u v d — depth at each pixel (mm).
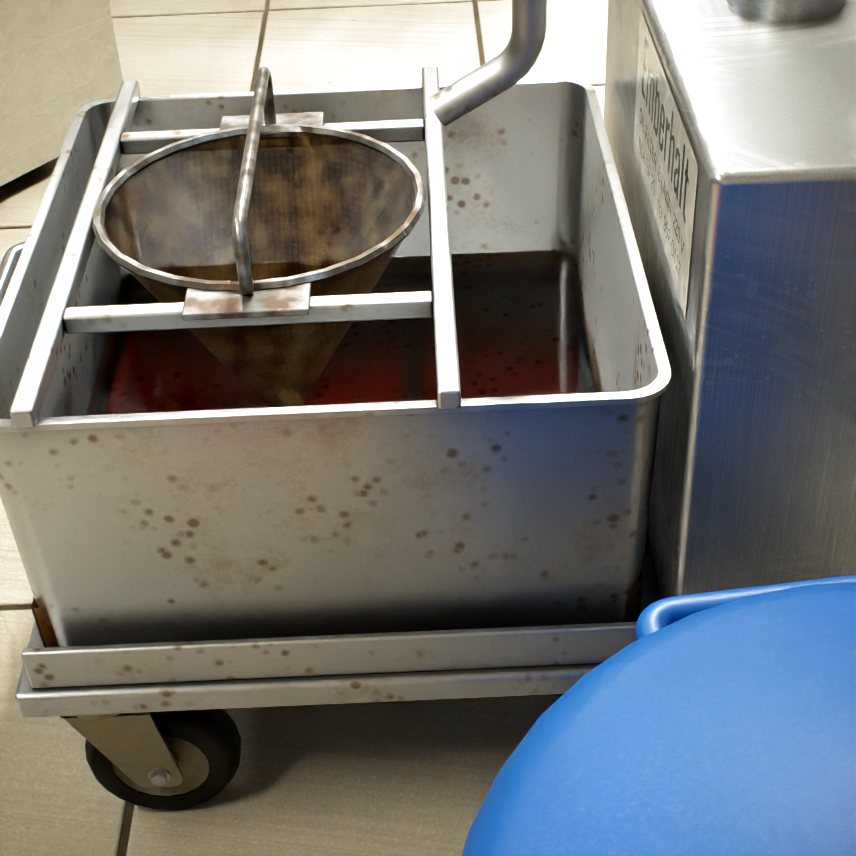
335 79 1867
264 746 999
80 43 1645
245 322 800
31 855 935
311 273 808
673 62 771
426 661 843
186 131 973
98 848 938
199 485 773
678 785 442
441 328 773
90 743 916
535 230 1115
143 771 917
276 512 786
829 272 701
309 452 760
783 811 421
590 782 455
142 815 956
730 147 689
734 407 751
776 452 770
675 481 809
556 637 833
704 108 723
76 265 840
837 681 469
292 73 1887
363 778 974
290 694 849
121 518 786
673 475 815
